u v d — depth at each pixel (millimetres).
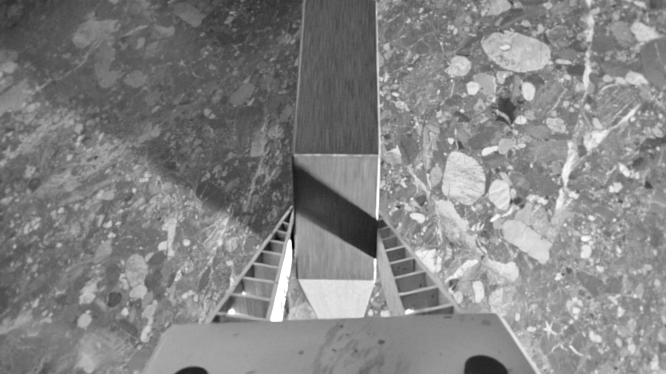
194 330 73
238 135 416
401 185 390
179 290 352
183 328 73
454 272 354
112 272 360
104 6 495
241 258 363
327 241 161
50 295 353
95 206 387
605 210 375
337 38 171
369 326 72
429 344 67
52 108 434
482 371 59
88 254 367
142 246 369
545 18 474
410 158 401
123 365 329
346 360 64
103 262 364
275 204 384
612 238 364
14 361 332
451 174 393
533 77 439
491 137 410
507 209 377
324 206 156
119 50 466
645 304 341
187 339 70
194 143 413
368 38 171
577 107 422
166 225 377
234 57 459
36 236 375
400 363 64
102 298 351
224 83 444
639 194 381
